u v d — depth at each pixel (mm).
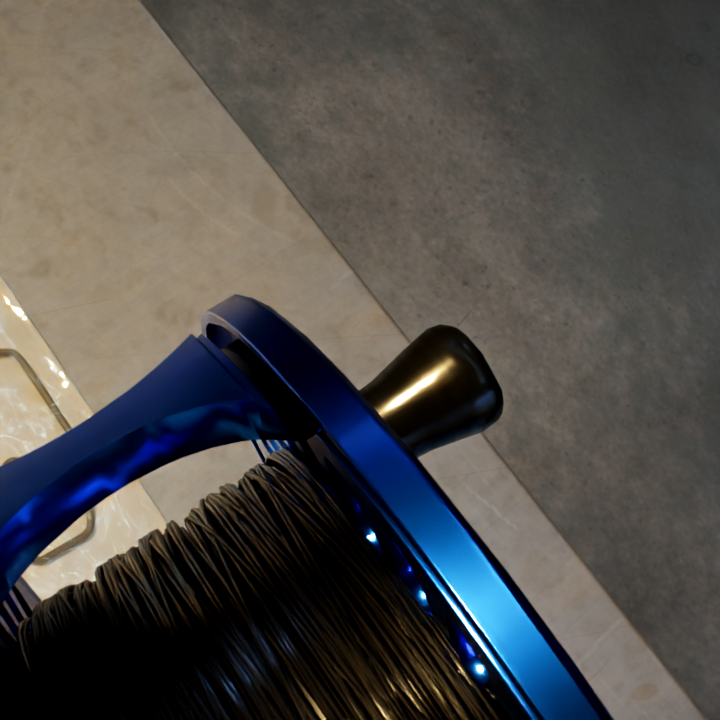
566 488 1519
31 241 401
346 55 1635
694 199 1745
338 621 112
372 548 115
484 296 1576
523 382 1551
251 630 114
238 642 113
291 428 110
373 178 1583
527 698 93
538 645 94
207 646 114
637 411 1592
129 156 423
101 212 413
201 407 112
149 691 113
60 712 114
